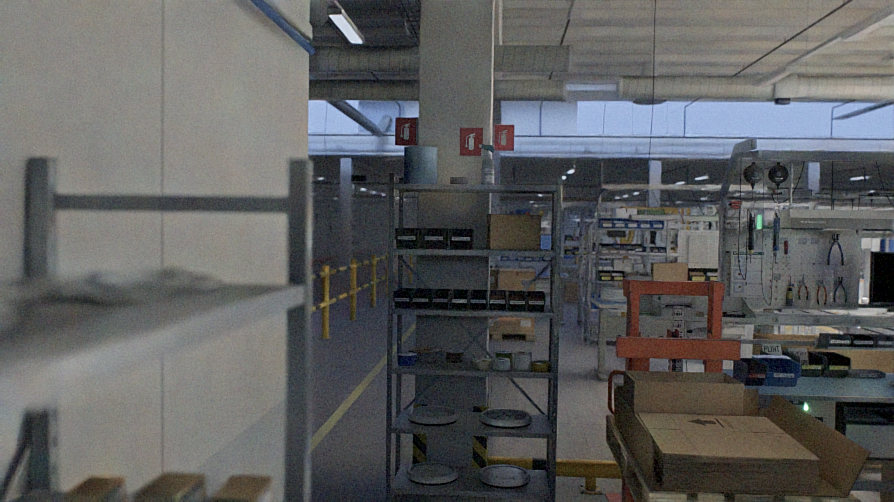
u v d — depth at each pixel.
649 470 2.961
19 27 1.290
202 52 2.082
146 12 1.750
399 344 5.048
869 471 5.702
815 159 4.217
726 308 4.739
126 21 1.658
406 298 4.609
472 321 5.125
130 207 1.307
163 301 0.969
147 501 1.165
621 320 9.181
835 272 4.715
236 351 2.398
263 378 2.679
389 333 4.609
